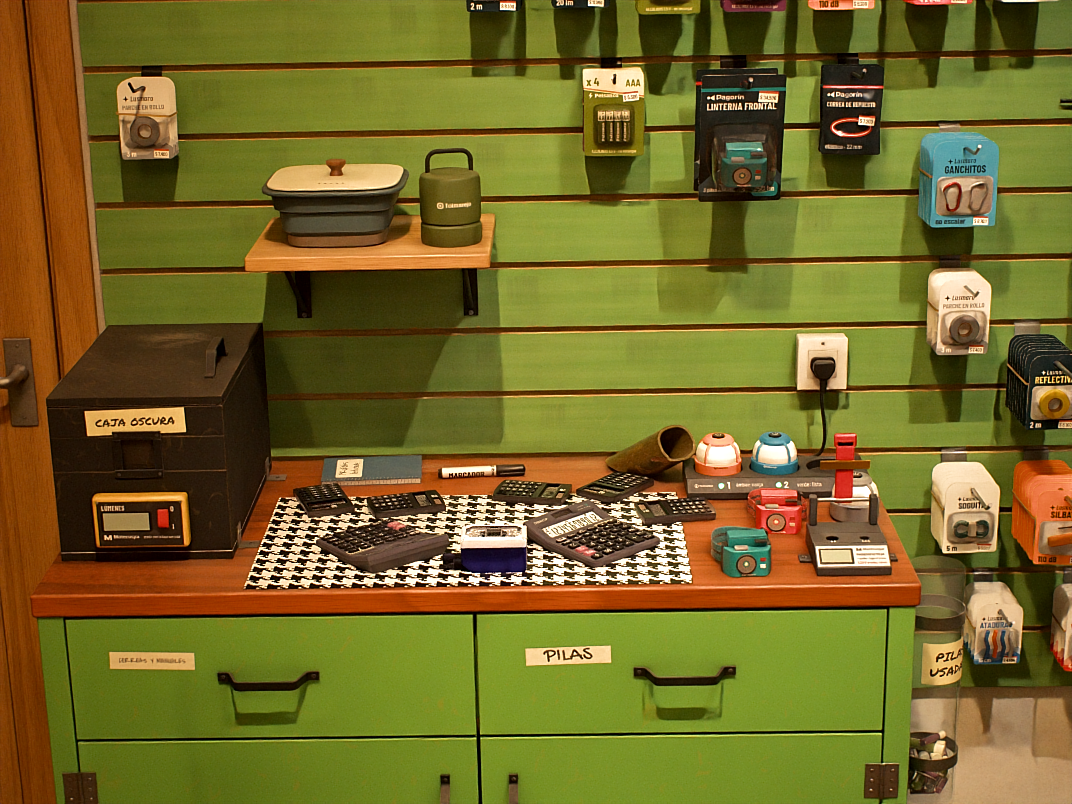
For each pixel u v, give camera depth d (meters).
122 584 2.461
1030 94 2.742
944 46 2.723
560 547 2.521
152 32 2.732
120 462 2.495
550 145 2.773
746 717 2.475
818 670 2.453
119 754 2.502
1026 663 3.010
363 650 2.453
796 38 2.723
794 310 2.843
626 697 2.468
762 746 2.487
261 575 2.477
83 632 2.450
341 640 2.449
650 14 2.715
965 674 3.017
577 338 2.860
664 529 2.606
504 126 2.766
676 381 2.878
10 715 3.082
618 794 2.511
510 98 2.753
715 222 2.804
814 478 2.717
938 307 2.746
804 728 2.478
